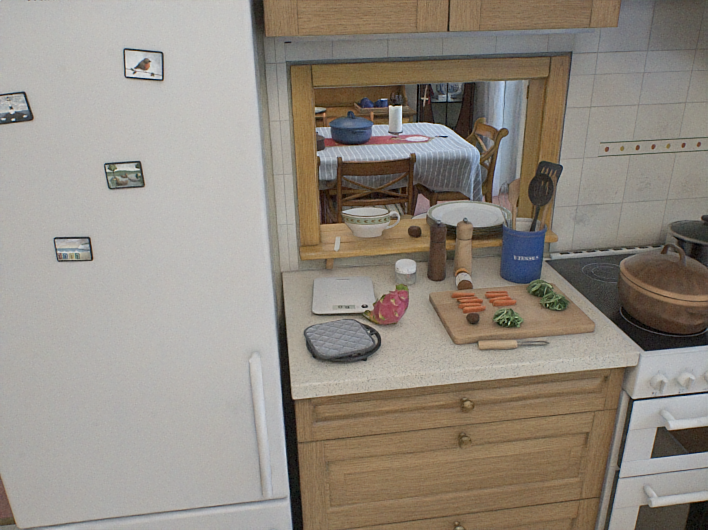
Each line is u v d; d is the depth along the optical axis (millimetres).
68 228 1081
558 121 1791
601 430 1539
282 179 1755
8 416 1213
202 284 1159
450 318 1533
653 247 1975
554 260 1925
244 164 1080
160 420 1266
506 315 1495
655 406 1479
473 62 1690
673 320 1454
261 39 1605
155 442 1286
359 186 3825
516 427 1496
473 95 5359
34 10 941
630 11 1703
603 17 1388
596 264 1890
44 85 984
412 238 1879
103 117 1016
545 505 1617
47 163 1033
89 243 1092
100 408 1235
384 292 1727
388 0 1311
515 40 1691
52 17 948
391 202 3639
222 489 1360
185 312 1177
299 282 1800
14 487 1282
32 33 953
